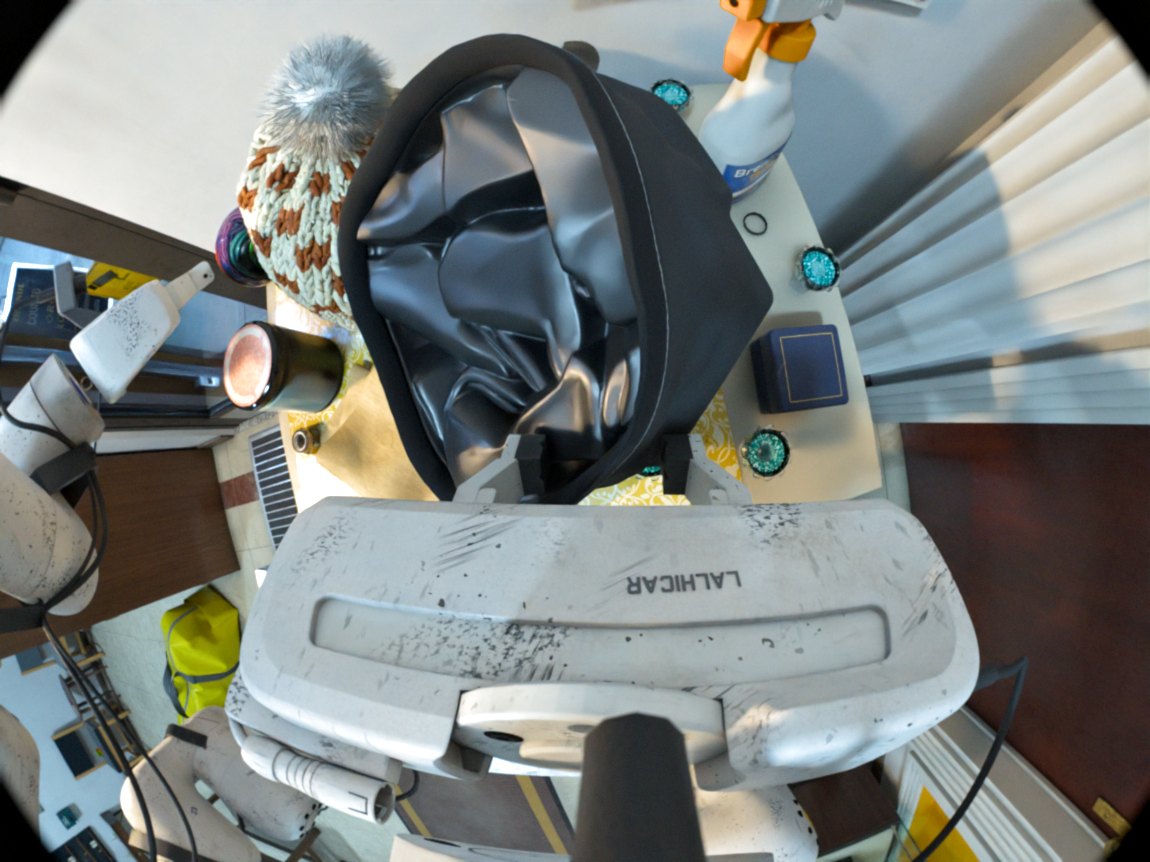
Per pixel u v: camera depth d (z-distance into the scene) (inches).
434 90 4.36
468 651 3.35
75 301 5.53
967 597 29.98
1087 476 14.66
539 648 3.37
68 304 5.15
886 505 4.21
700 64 11.67
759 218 12.17
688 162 4.51
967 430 28.72
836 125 15.71
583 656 3.30
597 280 5.18
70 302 5.20
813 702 2.31
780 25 5.08
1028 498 21.30
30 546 3.35
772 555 3.87
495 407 7.77
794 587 3.55
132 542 32.30
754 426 12.47
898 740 2.25
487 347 7.08
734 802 8.88
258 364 10.21
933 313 13.73
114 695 64.12
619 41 10.22
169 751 7.75
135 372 6.14
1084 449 14.84
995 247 8.65
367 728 2.62
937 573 3.17
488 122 5.00
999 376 18.73
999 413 20.02
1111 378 9.47
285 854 56.81
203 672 42.28
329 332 13.78
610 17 9.03
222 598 51.19
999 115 11.20
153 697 58.80
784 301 12.22
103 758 47.69
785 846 6.84
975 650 2.35
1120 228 3.48
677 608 3.52
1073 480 16.11
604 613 3.53
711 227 4.59
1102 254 4.51
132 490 34.05
